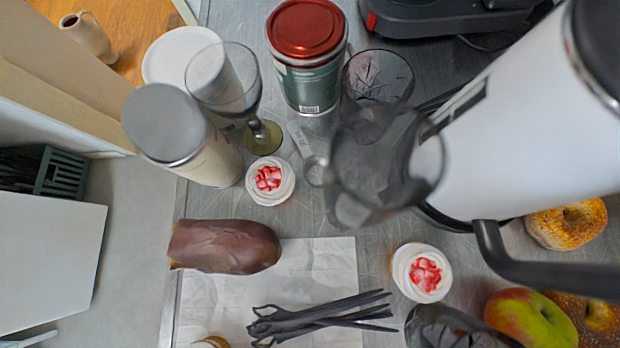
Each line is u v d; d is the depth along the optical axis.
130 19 1.634
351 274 0.279
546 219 0.255
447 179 0.215
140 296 1.127
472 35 0.366
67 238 1.005
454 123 0.193
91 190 1.291
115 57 1.517
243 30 0.391
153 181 1.287
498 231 0.222
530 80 0.127
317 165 0.317
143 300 1.121
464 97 0.186
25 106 0.818
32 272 0.872
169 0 1.665
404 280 0.236
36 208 0.898
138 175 1.302
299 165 0.320
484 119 0.160
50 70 0.957
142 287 1.138
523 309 0.210
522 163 0.147
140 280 1.147
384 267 0.280
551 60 0.116
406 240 0.287
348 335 0.262
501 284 0.269
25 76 0.820
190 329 0.271
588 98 0.104
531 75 0.126
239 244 0.237
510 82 0.140
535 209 0.184
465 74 0.347
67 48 1.028
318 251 0.288
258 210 0.306
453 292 0.269
